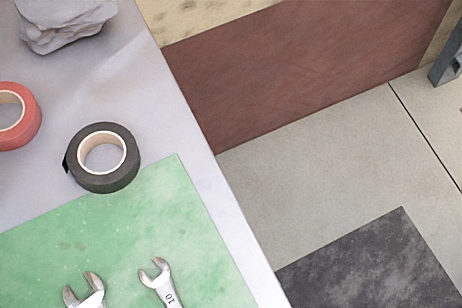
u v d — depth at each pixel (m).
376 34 1.220
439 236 1.303
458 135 1.401
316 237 1.297
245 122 1.295
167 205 0.492
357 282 1.257
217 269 0.471
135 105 0.530
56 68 0.544
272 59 1.118
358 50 1.245
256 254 0.479
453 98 1.440
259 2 0.950
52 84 0.537
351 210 1.323
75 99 0.532
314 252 1.281
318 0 1.019
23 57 0.548
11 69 0.543
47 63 0.546
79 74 0.542
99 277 0.462
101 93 0.534
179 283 0.466
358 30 1.172
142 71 0.544
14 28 0.560
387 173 1.360
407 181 1.353
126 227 0.484
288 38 1.080
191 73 1.035
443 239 1.300
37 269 0.469
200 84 1.079
